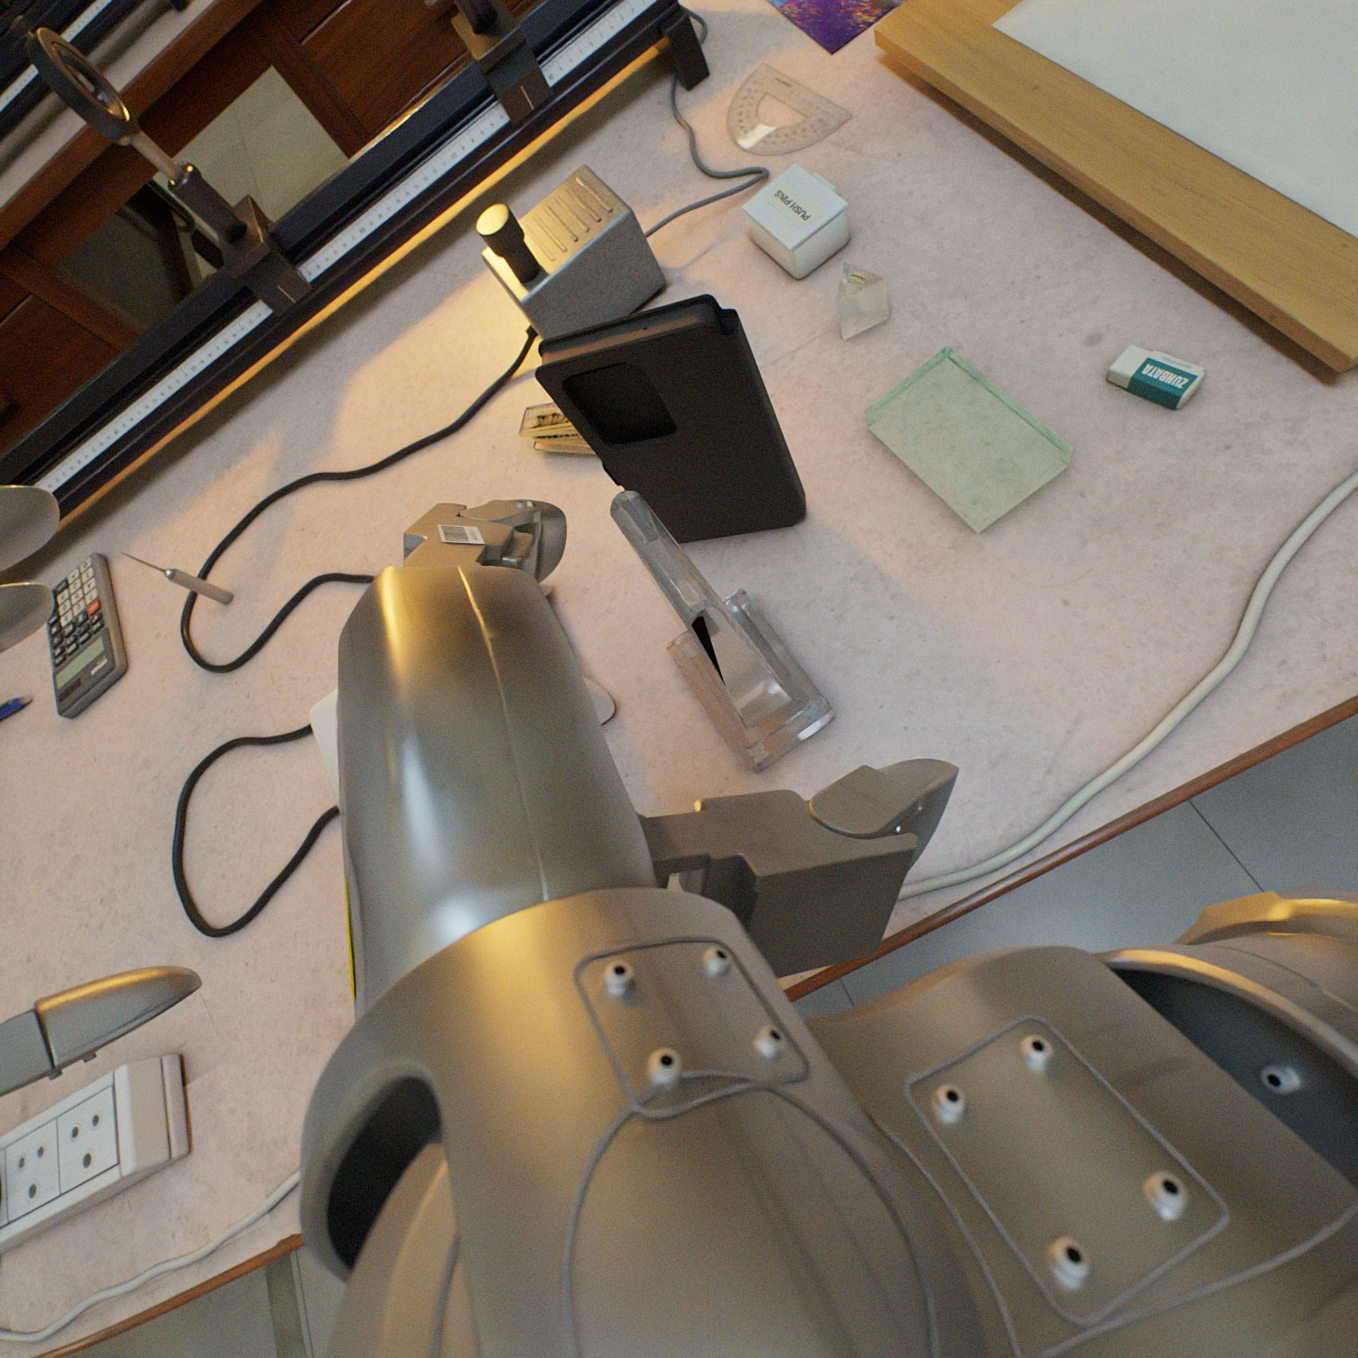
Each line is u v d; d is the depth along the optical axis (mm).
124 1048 503
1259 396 359
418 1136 88
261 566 606
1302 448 345
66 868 583
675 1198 50
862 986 1137
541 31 552
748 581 433
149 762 584
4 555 167
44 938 567
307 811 506
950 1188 61
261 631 581
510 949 70
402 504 564
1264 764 1032
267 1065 455
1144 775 329
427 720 94
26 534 168
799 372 465
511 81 551
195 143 2977
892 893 130
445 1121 58
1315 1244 56
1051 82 432
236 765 546
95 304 1267
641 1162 52
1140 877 1046
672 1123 55
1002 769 352
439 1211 54
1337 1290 53
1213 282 371
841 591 410
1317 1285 53
